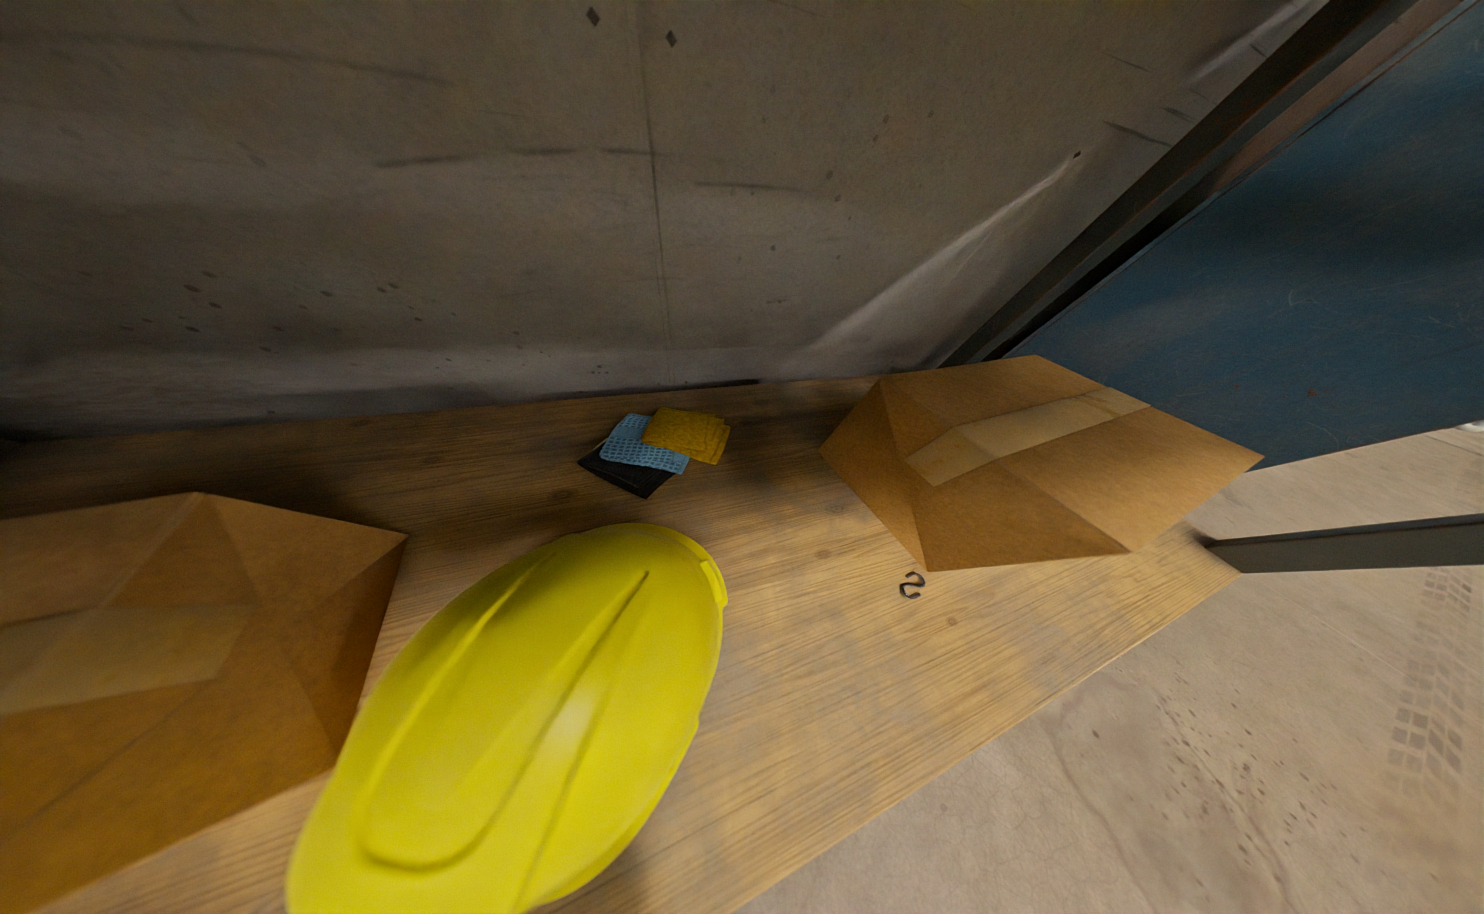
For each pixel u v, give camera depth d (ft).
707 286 1.385
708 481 1.306
